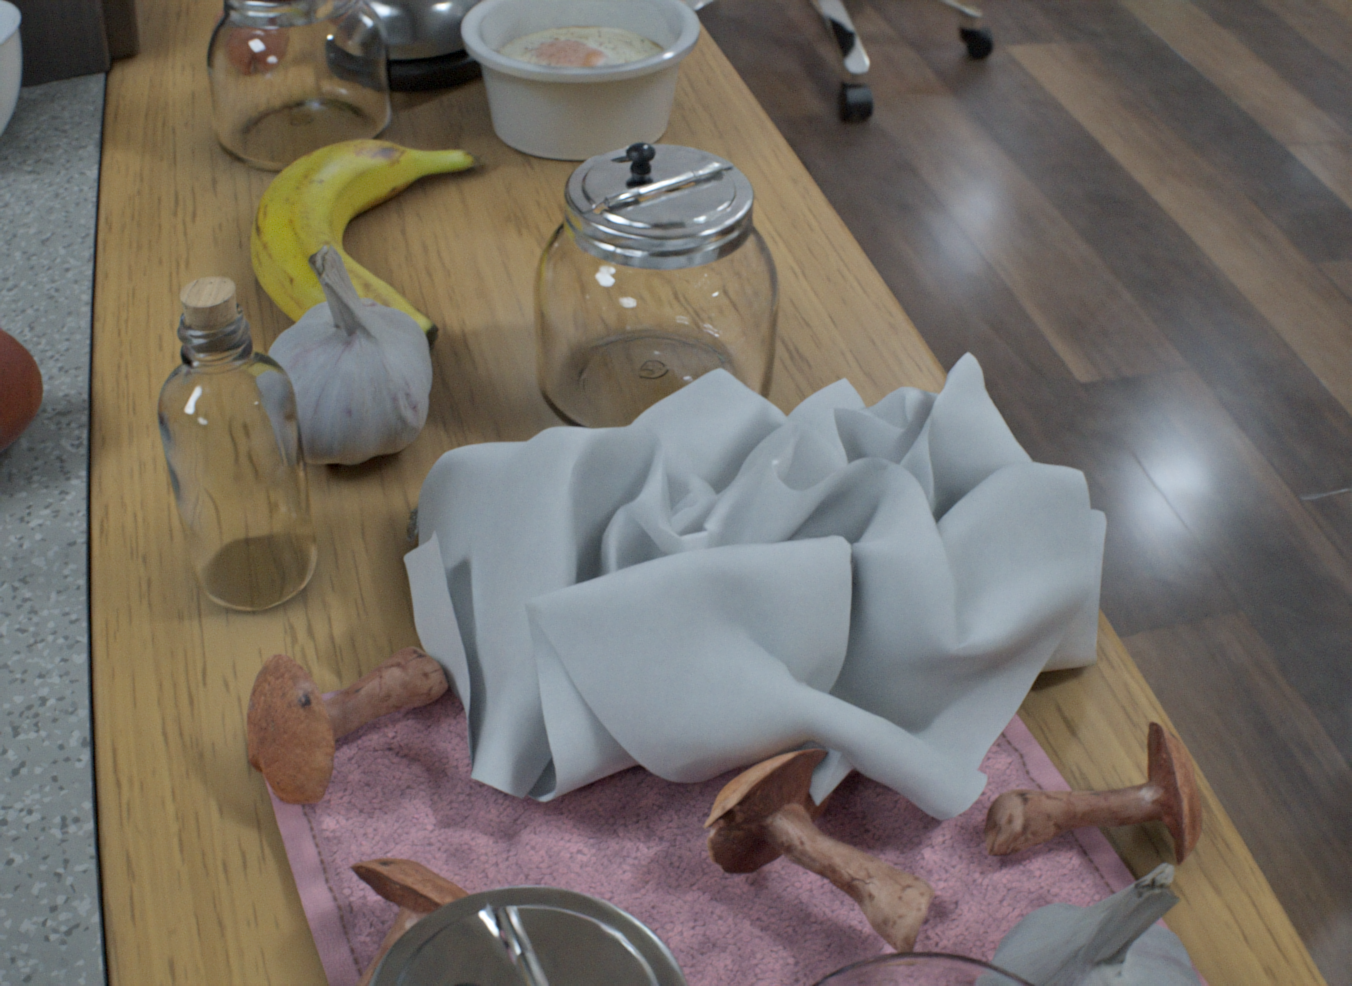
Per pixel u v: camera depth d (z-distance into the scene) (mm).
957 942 388
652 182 508
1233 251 2384
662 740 391
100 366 568
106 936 388
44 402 550
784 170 681
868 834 413
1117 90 2792
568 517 417
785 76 2763
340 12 642
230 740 437
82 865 402
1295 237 2430
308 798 407
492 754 403
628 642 389
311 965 383
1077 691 459
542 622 397
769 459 439
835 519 441
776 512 414
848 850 381
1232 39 3019
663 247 490
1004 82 2787
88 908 391
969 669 418
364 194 631
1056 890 400
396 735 435
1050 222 2418
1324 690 1693
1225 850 415
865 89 2614
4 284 608
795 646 393
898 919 366
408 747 432
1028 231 2394
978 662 408
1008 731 441
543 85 653
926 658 406
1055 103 2734
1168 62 2905
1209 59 2932
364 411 500
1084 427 2034
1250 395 2101
